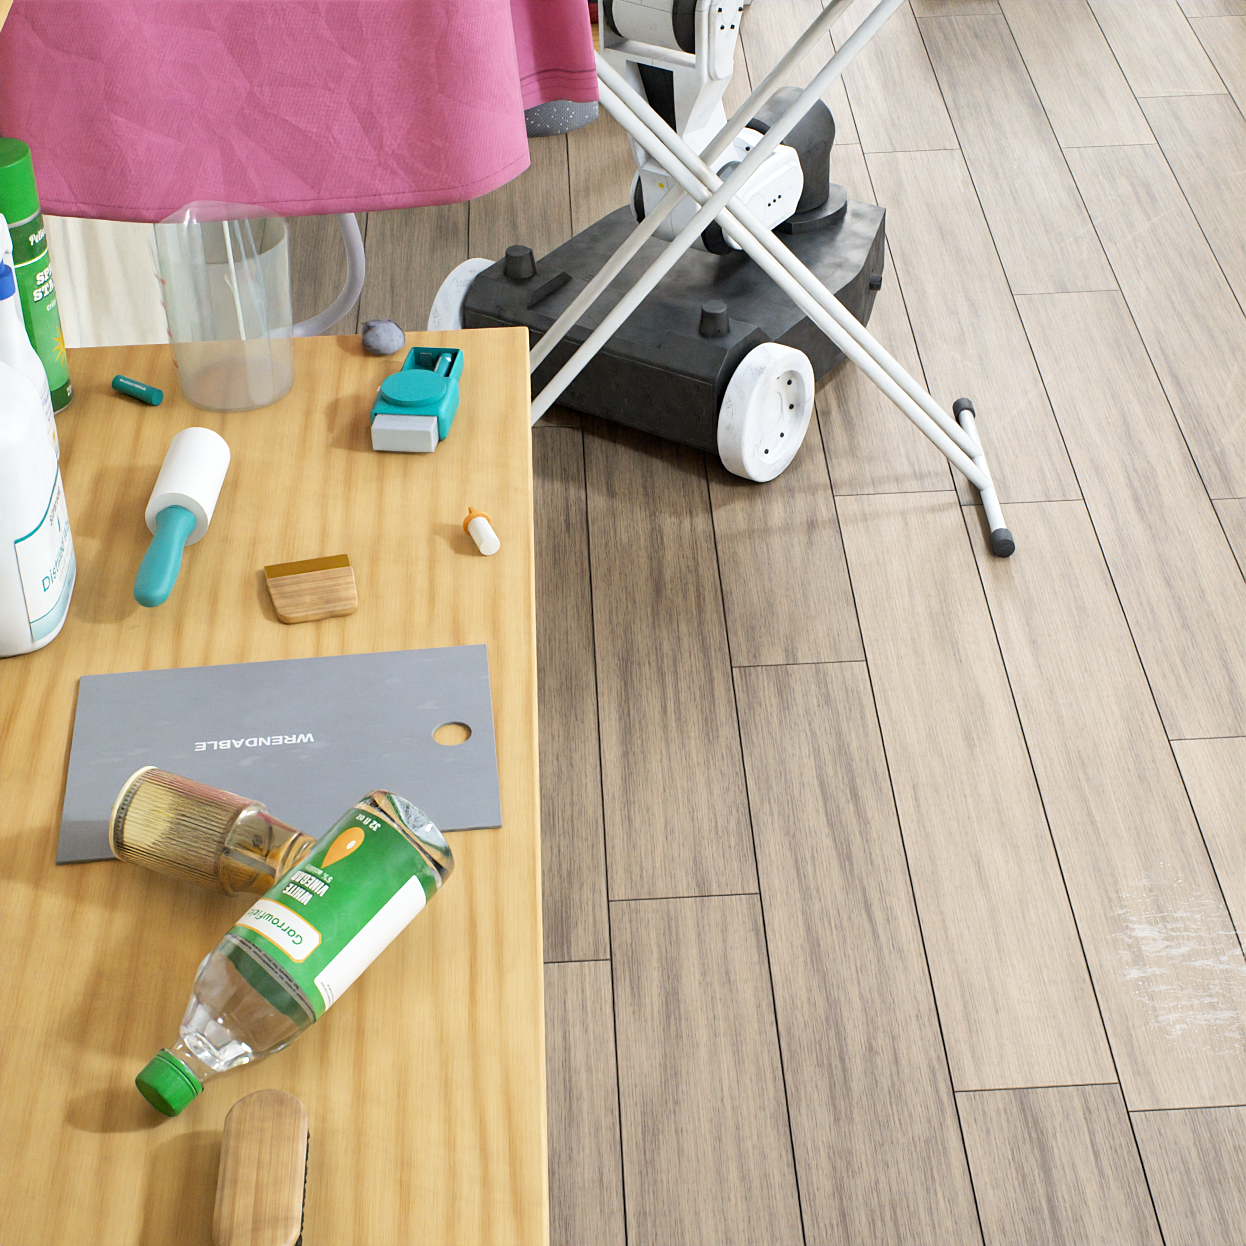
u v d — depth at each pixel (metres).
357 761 1.839
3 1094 1.582
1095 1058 2.856
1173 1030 2.889
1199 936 3.015
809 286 3.685
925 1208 2.685
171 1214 1.498
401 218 4.629
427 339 2.355
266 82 2.380
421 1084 1.579
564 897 3.103
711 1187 2.717
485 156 2.394
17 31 2.322
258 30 2.355
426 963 1.668
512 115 2.386
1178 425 3.966
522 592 2.014
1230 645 3.487
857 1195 2.702
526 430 2.217
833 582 3.639
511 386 2.280
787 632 3.542
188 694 1.911
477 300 3.961
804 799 3.243
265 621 1.991
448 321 3.989
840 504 3.806
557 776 3.296
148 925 1.706
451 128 2.380
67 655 1.962
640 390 3.846
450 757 1.840
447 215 4.634
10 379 1.907
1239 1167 2.719
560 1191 2.719
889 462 3.898
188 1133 1.550
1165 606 3.567
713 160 3.605
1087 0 5.379
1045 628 3.532
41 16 2.313
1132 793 3.234
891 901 3.081
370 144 2.408
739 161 3.962
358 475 2.164
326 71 2.375
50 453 1.962
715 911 3.075
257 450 2.202
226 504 2.132
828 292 3.701
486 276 3.968
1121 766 3.279
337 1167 1.524
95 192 2.412
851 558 3.687
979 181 4.686
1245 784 3.243
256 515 2.117
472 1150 1.533
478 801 1.798
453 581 2.029
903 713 3.384
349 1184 1.513
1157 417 3.984
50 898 1.731
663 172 3.907
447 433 2.201
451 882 1.733
